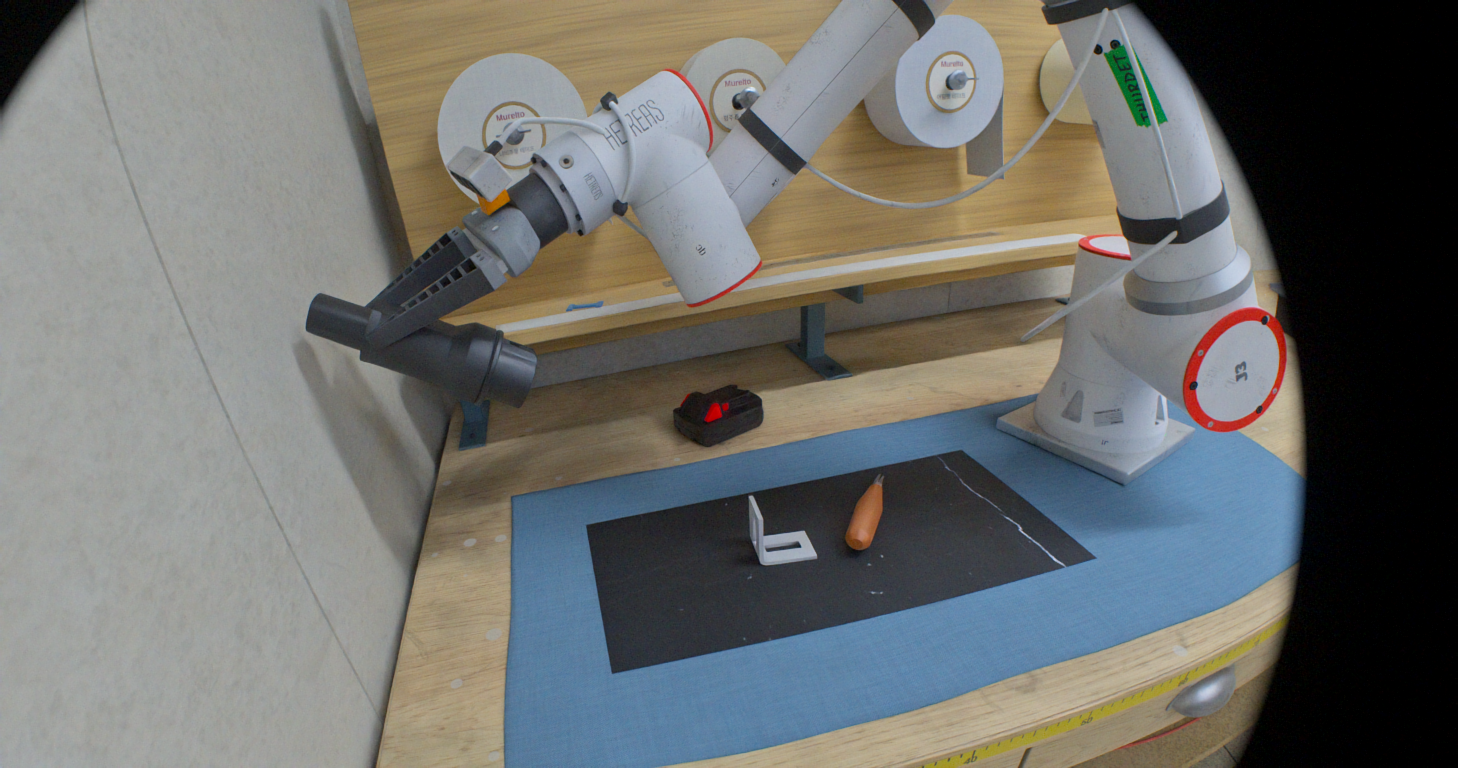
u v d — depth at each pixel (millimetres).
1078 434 634
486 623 570
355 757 460
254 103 480
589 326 758
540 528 689
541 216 486
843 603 522
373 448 655
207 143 395
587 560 627
